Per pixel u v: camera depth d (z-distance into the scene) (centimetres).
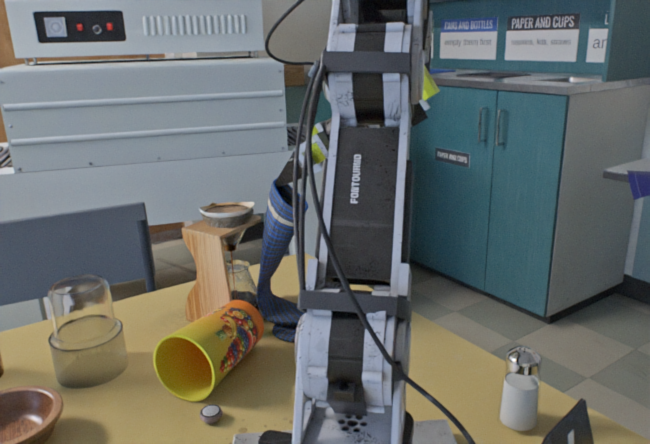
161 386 66.2
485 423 58.5
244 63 188.0
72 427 59.5
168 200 193.9
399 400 39.5
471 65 292.9
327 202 45.2
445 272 260.9
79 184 183.9
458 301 248.6
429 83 65.1
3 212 179.7
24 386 60.4
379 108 45.8
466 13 288.9
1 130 269.8
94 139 180.9
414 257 277.4
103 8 187.9
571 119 197.7
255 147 197.3
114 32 192.4
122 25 192.4
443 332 76.5
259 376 67.6
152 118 184.5
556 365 199.4
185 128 188.4
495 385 64.8
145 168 188.5
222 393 64.6
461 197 243.2
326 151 66.9
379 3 61.6
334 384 39.3
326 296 39.7
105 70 176.3
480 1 280.3
